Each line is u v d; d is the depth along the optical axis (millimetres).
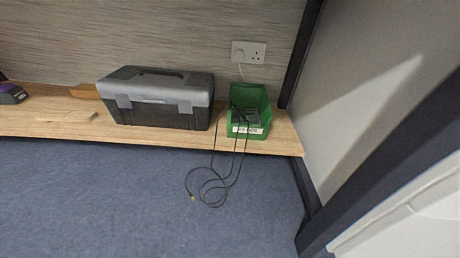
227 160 752
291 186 670
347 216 325
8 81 791
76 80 843
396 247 374
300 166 541
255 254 484
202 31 683
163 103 531
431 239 336
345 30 480
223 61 754
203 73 635
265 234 526
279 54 726
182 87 524
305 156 645
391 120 324
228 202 597
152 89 513
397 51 328
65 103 692
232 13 642
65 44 741
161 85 523
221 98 872
